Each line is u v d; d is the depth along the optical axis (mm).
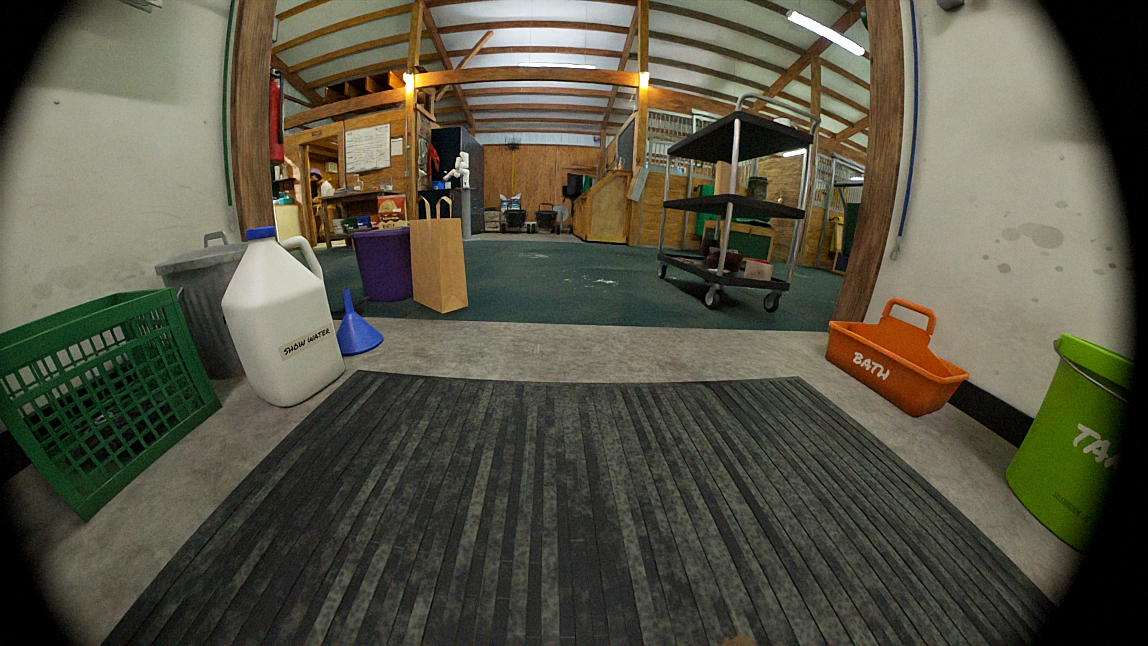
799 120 4841
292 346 420
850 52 2581
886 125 540
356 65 4046
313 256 520
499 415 476
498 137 6909
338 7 2616
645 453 396
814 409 464
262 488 253
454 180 4501
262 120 609
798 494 288
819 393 521
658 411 498
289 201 3771
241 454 297
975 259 334
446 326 876
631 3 2991
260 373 390
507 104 5984
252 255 368
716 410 494
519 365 663
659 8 2996
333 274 1716
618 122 6605
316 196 5032
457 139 4230
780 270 3072
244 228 655
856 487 271
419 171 3909
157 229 362
